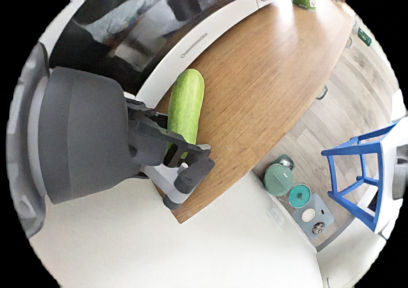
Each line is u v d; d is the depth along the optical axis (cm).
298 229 68.5
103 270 5.2
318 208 69.6
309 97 11.7
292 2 8.9
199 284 10.8
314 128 77.5
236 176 15.6
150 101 19.5
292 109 12.8
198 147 12.3
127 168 5.8
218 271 14.6
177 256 13.6
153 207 18.3
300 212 77.1
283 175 62.2
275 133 13.7
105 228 9.8
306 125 80.9
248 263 19.5
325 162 71.4
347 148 36.5
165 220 17.9
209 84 18.2
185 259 13.8
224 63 17.2
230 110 16.5
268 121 14.2
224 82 17.1
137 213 15.2
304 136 81.6
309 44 10.6
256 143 14.7
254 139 14.9
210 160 11.3
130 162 5.9
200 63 19.3
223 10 11.6
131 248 10.3
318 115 75.5
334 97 66.2
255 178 89.5
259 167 97.4
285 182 61.3
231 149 16.1
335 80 63.2
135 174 6.8
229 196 40.6
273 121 13.9
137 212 15.4
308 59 11.1
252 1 10.6
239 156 15.6
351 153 33.3
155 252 12.1
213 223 25.0
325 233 60.4
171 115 15.4
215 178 16.8
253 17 14.8
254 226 35.1
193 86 14.9
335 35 6.8
